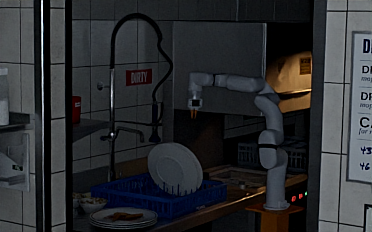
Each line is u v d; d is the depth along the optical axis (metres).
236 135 5.599
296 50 4.677
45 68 2.816
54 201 2.916
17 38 2.858
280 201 4.107
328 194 2.261
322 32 2.219
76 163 4.257
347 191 2.229
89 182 4.325
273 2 5.867
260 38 4.388
